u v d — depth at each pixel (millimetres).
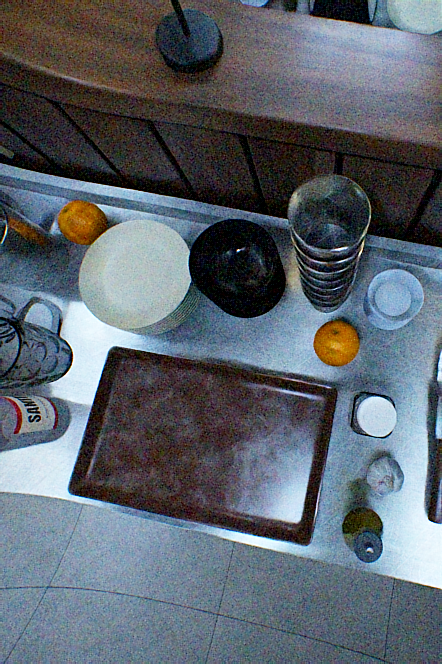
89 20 400
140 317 523
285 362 571
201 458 537
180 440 543
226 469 534
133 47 395
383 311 523
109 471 534
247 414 550
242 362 571
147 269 544
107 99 398
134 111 408
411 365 568
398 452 541
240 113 380
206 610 1285
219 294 478
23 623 1299
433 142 368
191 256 464
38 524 1352
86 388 565
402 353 572
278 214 605
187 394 557
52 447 547
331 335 514
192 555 1323
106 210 630
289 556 1320
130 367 566
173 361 556
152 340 580
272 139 409
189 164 516
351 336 517
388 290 530
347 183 332
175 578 1307
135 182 601
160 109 396
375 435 425
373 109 376
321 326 536
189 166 521
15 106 477
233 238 497
